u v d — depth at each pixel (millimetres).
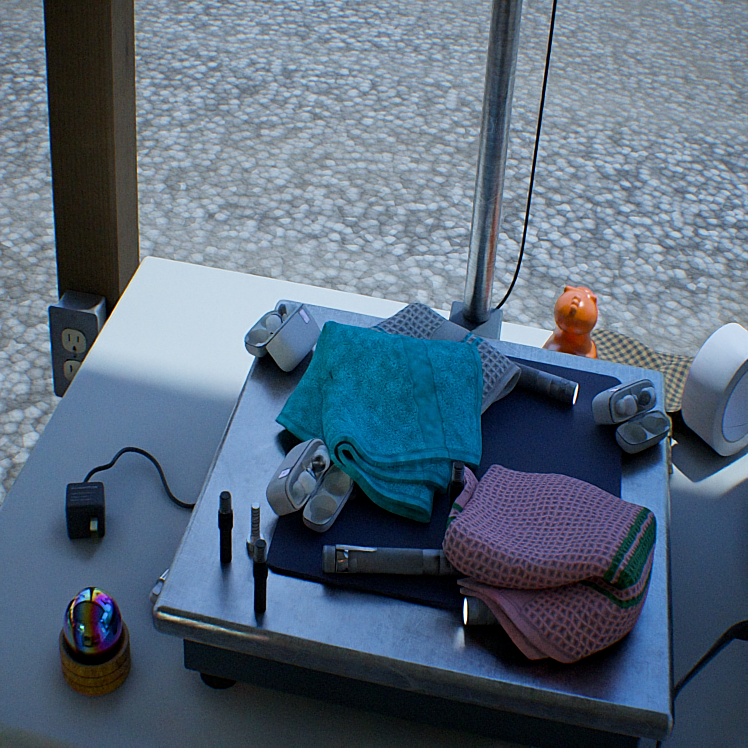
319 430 1091
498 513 1003
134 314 1404
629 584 907
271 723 979
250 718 981
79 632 961
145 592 1076
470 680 911
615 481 1092
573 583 937
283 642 928
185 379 1318
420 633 941
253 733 969
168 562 1107
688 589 1130
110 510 1153
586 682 915
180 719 973
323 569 970
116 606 983
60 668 1001
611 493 1079
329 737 973
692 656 1066
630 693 909
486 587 948
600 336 1436
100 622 964
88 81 1435
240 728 972
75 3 1394
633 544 942
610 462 1112
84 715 967
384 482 1039
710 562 1160
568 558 925
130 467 1202
